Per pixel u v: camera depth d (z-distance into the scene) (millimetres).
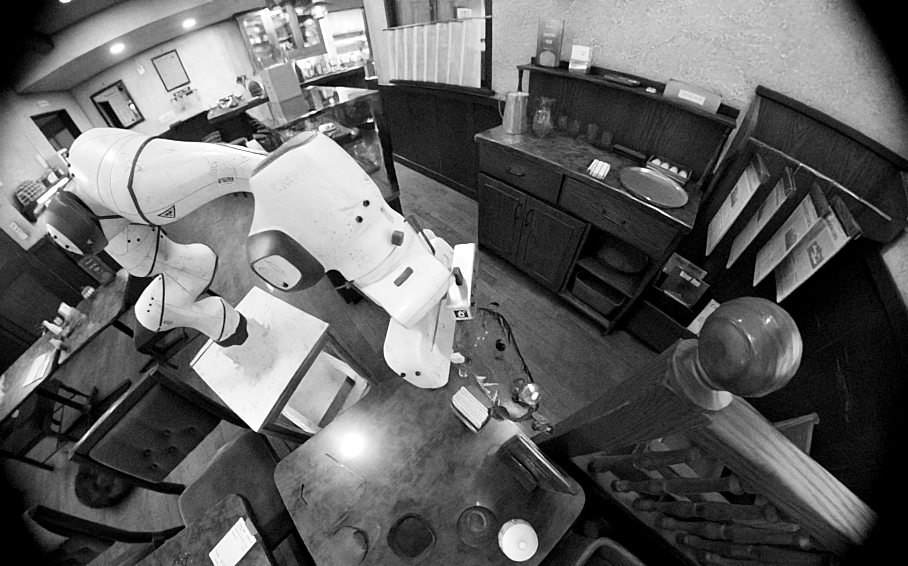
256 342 711
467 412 528
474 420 521
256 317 830
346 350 927
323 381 1092
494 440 588
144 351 1144
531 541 386
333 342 843
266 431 612
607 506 591
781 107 521
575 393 1216
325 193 185
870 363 280
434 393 677
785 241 608
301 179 174
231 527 431
